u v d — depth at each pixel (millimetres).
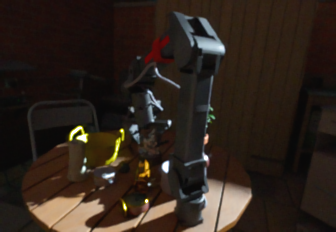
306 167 2435
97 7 2821
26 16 1955
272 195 1849
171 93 2404
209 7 2093
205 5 2103
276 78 2008
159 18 2288
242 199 574
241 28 2030
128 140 937
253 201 1748
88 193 556
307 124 2261
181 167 449
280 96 2025
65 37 2401
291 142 2449
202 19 451
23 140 2097
